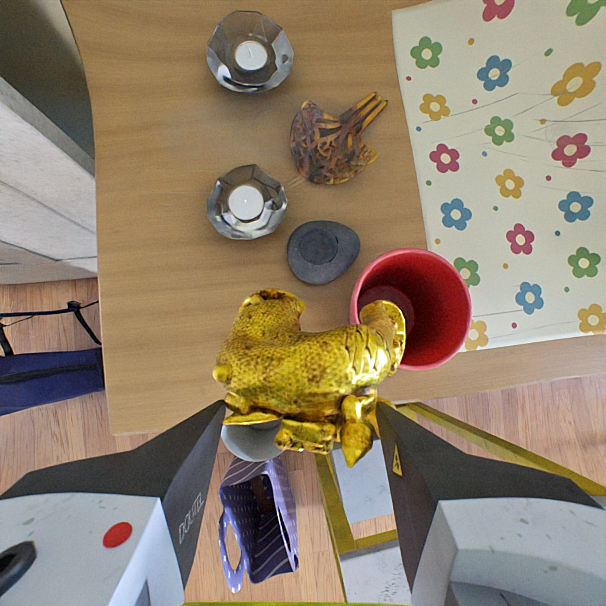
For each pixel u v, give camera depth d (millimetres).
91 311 1106
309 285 376
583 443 1152
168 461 86
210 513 1080
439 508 69
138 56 386
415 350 326
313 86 393
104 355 361
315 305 375
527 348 383
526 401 1153
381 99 396
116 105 381
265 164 383
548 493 74
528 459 471
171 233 373
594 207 399
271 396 116
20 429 1070
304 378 113
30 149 402
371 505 861
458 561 61
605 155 403
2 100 348
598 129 405
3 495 74
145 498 70
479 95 402
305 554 1085
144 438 1087
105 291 366
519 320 385
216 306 370
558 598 63
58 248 777
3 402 682
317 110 370
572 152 402
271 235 378
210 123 384
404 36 403
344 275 379
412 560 83
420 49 403
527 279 389
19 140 388
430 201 389
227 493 831
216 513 1081
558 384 1163
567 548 62
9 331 1089
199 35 391
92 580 55
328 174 376
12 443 1066
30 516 66
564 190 399
